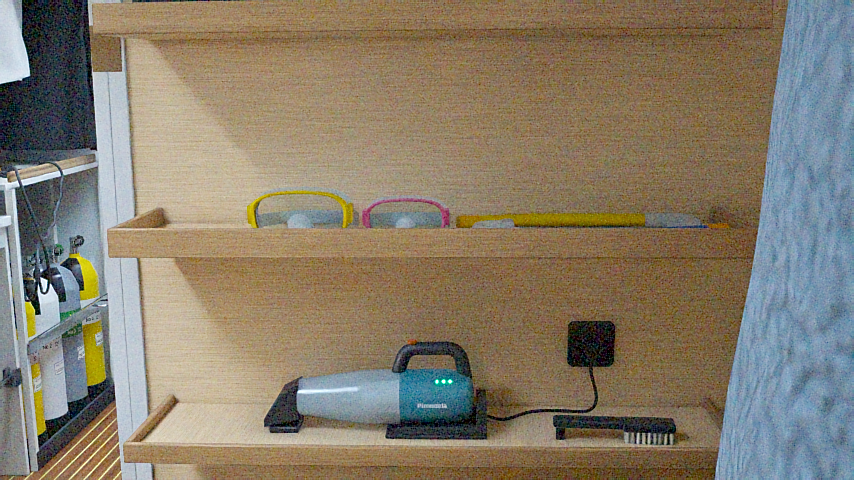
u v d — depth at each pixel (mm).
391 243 1413
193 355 1713
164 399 1697
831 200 69
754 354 84
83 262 3714
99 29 1371
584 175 1623
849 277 66
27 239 3824
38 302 3310
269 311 1691
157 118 1635
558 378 1692
